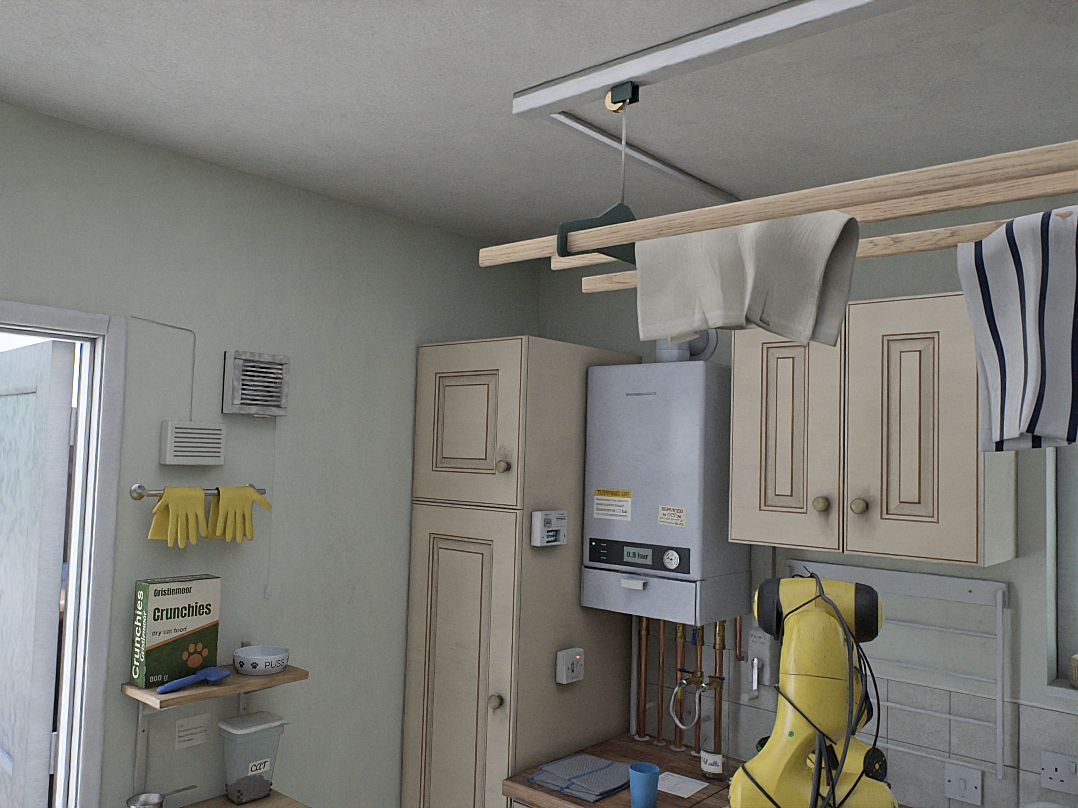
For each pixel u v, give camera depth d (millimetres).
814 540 2102
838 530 2067
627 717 2756
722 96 1709
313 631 2413
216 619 2091
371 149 2073
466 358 2557
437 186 2348
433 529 2602
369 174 2263
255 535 2283
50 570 2025
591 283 1773
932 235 1343
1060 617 2129
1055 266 1224
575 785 2254
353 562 2518
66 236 1942
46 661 2016
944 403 1929
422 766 2572
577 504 2580
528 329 3110
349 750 2498
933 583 2199
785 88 1664
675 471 2392
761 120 1824
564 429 2540
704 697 2623
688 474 2365
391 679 2617
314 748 2409
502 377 2457
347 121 1900
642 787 2121
